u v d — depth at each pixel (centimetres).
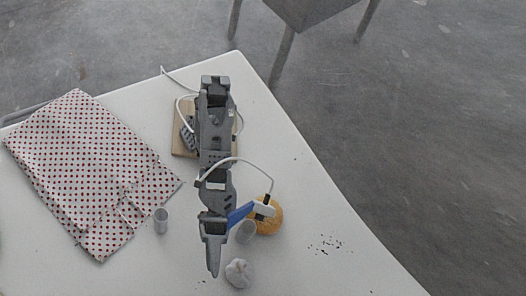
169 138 97.0
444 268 141.8
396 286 72.2
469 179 157.9
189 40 222.5
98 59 221.7
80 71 217.9
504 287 140.9
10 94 213.8
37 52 230.7
